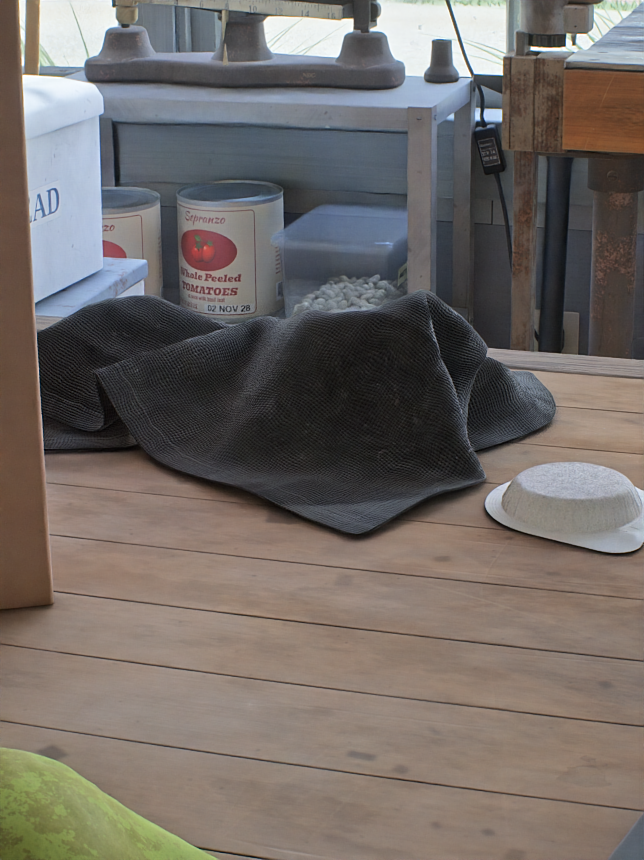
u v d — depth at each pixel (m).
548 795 0.407
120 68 2.552
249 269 2.590
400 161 2.650
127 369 0.634
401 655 0.476
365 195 2.700
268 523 0.563
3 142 0.464
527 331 1.939
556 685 0.458
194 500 0.582
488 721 0.441
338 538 0.551
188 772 0.419
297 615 0.500
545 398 0.669
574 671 0.465
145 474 0.605
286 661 0.473
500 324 2.703
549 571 0.526
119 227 2.532
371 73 2.449
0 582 0.502
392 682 0.461
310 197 2.726
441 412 0.601
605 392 0.682
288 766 0.421
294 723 0.441
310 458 0.605
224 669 0.469
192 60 2.522
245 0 2.448
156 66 2.539
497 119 2.585
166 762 0.423
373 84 2.453
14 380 0.484
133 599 0.511
